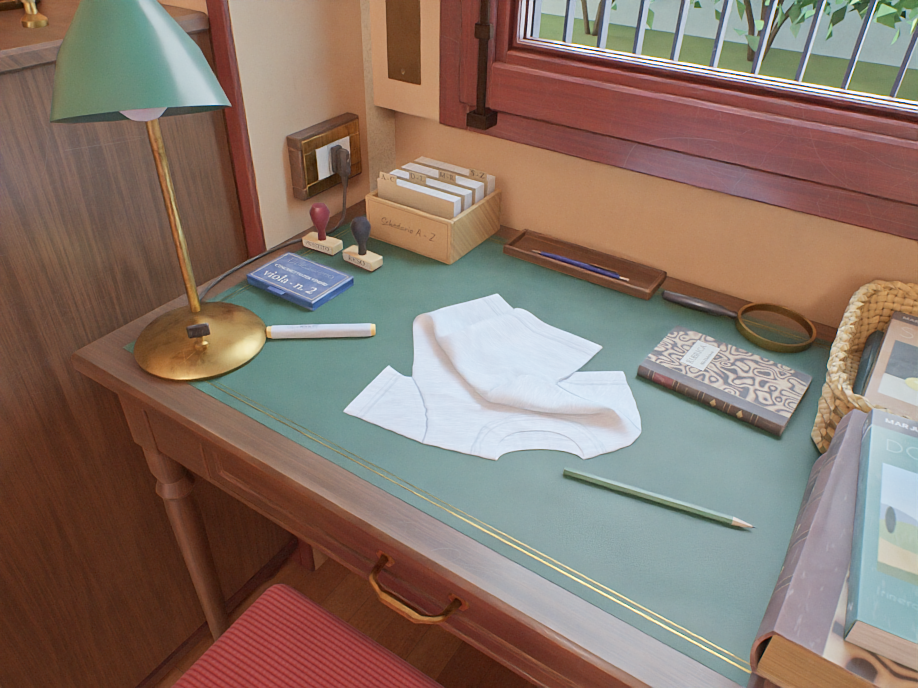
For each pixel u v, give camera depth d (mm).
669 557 551
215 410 678
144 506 989
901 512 449
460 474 617
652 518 582
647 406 698
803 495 607
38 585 881
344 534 655
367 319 812
